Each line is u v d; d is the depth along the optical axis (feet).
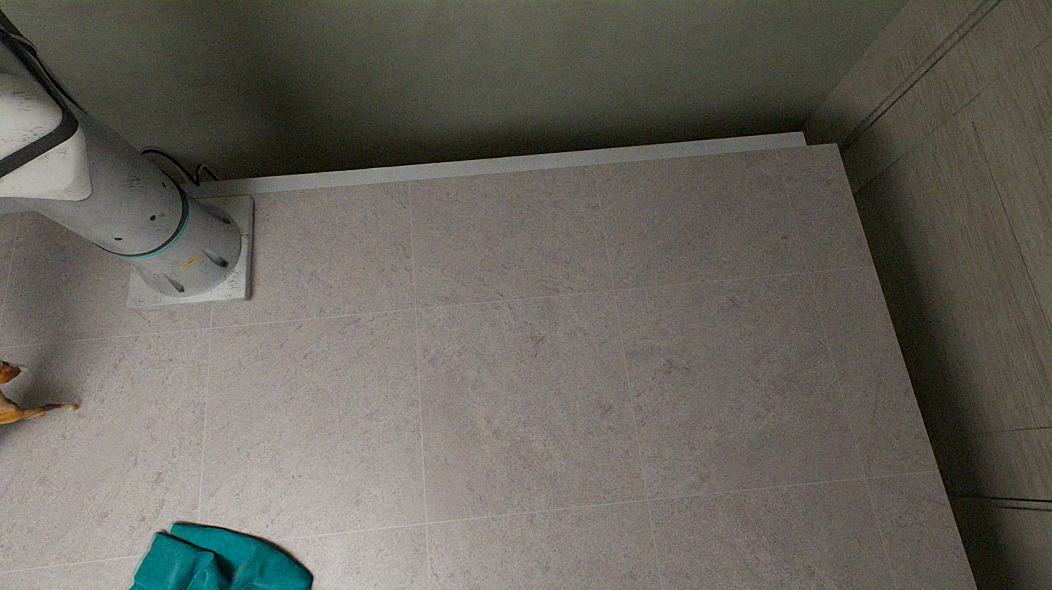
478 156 5.326
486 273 2.991
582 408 2.784
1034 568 3.257
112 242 2.356
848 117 4.514
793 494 2.672
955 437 3.745
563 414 2.775
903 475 2.701
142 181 2.265
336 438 2.735
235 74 4.073
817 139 5.034
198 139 4.772
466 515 2.635
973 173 3.481
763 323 2.918
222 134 4.729
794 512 2.648
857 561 2.589
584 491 2.670
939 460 3.896
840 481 2.691
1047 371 3.107
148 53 3.832
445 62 4.103
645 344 2.881
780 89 4.702
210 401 2.785
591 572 2.567
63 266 2.989
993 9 3.277
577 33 3.928
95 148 2.003
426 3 3.590
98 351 2.856
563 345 2.878
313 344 2.872
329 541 2.600
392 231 3.059
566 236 3.056
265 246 3.029
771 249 3.040
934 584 2.564
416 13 3.660
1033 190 3.106
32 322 2.899
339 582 2.550
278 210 3.092
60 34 3.637
